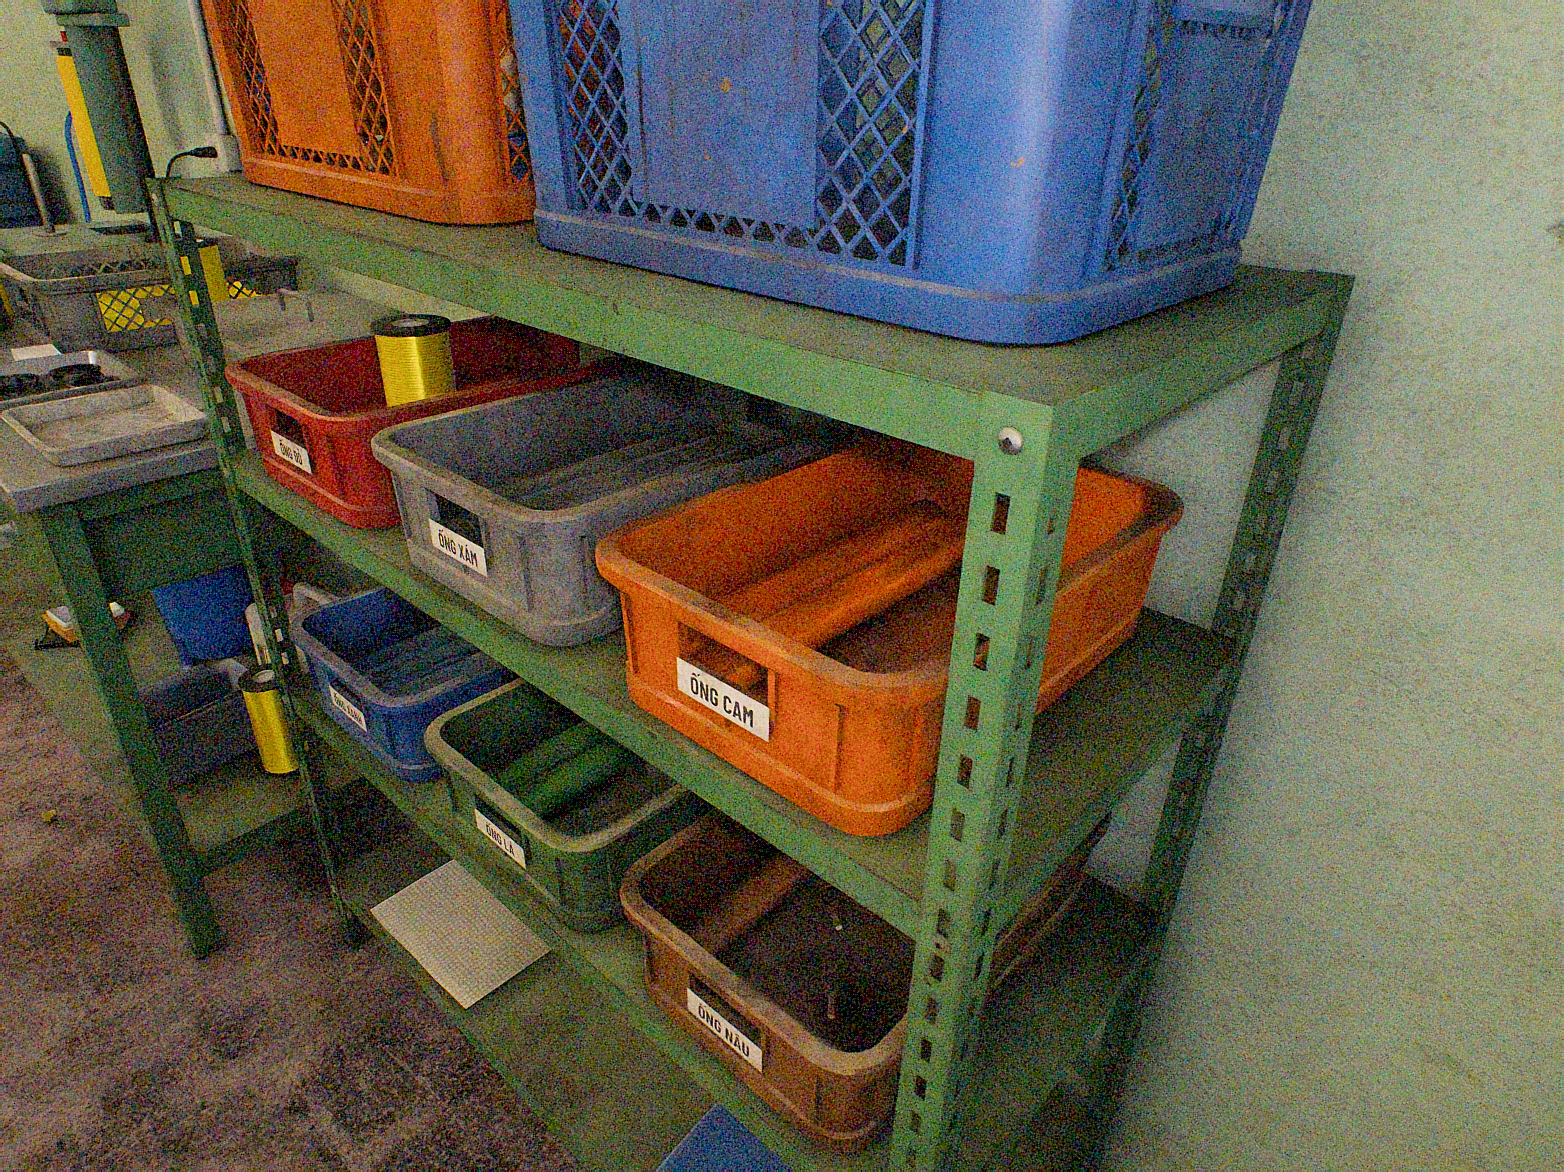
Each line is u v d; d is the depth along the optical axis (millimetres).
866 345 513
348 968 1548
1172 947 1069
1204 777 921
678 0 569
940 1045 621
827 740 619
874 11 490
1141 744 738
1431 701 808
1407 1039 920
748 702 653
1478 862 824
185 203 1017
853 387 495
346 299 1676
